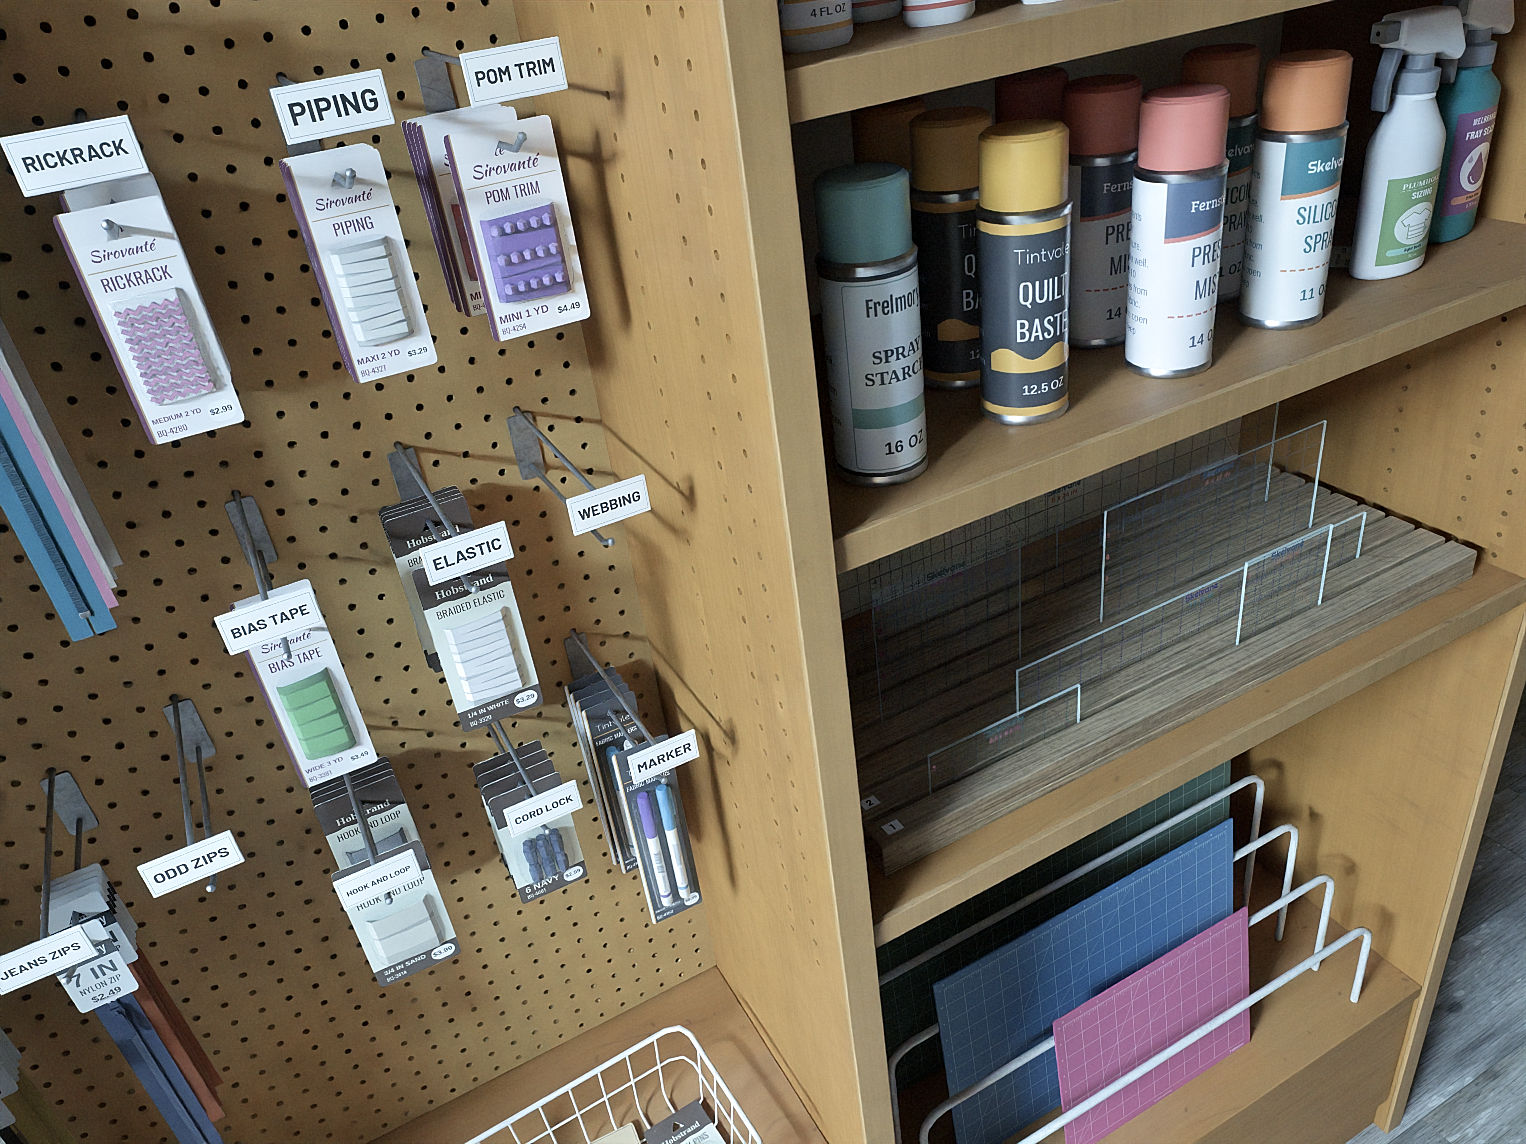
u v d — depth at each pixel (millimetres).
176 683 915
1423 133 935
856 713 1086
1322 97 835
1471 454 1205
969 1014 1306
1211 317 856
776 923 1044
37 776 893
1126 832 1518
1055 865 1473
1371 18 1142
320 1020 1121
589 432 994
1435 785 1393
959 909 1415
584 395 978
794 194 603
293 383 862
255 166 791
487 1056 1247
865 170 702
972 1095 1355
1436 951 1481
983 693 1089
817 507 697
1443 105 997
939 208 832
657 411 845
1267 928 1634
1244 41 1215
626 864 1130
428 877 924
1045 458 784
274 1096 1133
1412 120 932
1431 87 922
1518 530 1186
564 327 944
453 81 827
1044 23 639
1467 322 946
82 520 751
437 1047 1208
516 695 892
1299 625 1119
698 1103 1204
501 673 871
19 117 718
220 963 1041
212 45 750
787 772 861
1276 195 878
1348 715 1479
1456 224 1048
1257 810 1559
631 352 853
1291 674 1109
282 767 993
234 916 1027
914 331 734
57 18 707
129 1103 1057
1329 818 1573
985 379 835
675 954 1321
